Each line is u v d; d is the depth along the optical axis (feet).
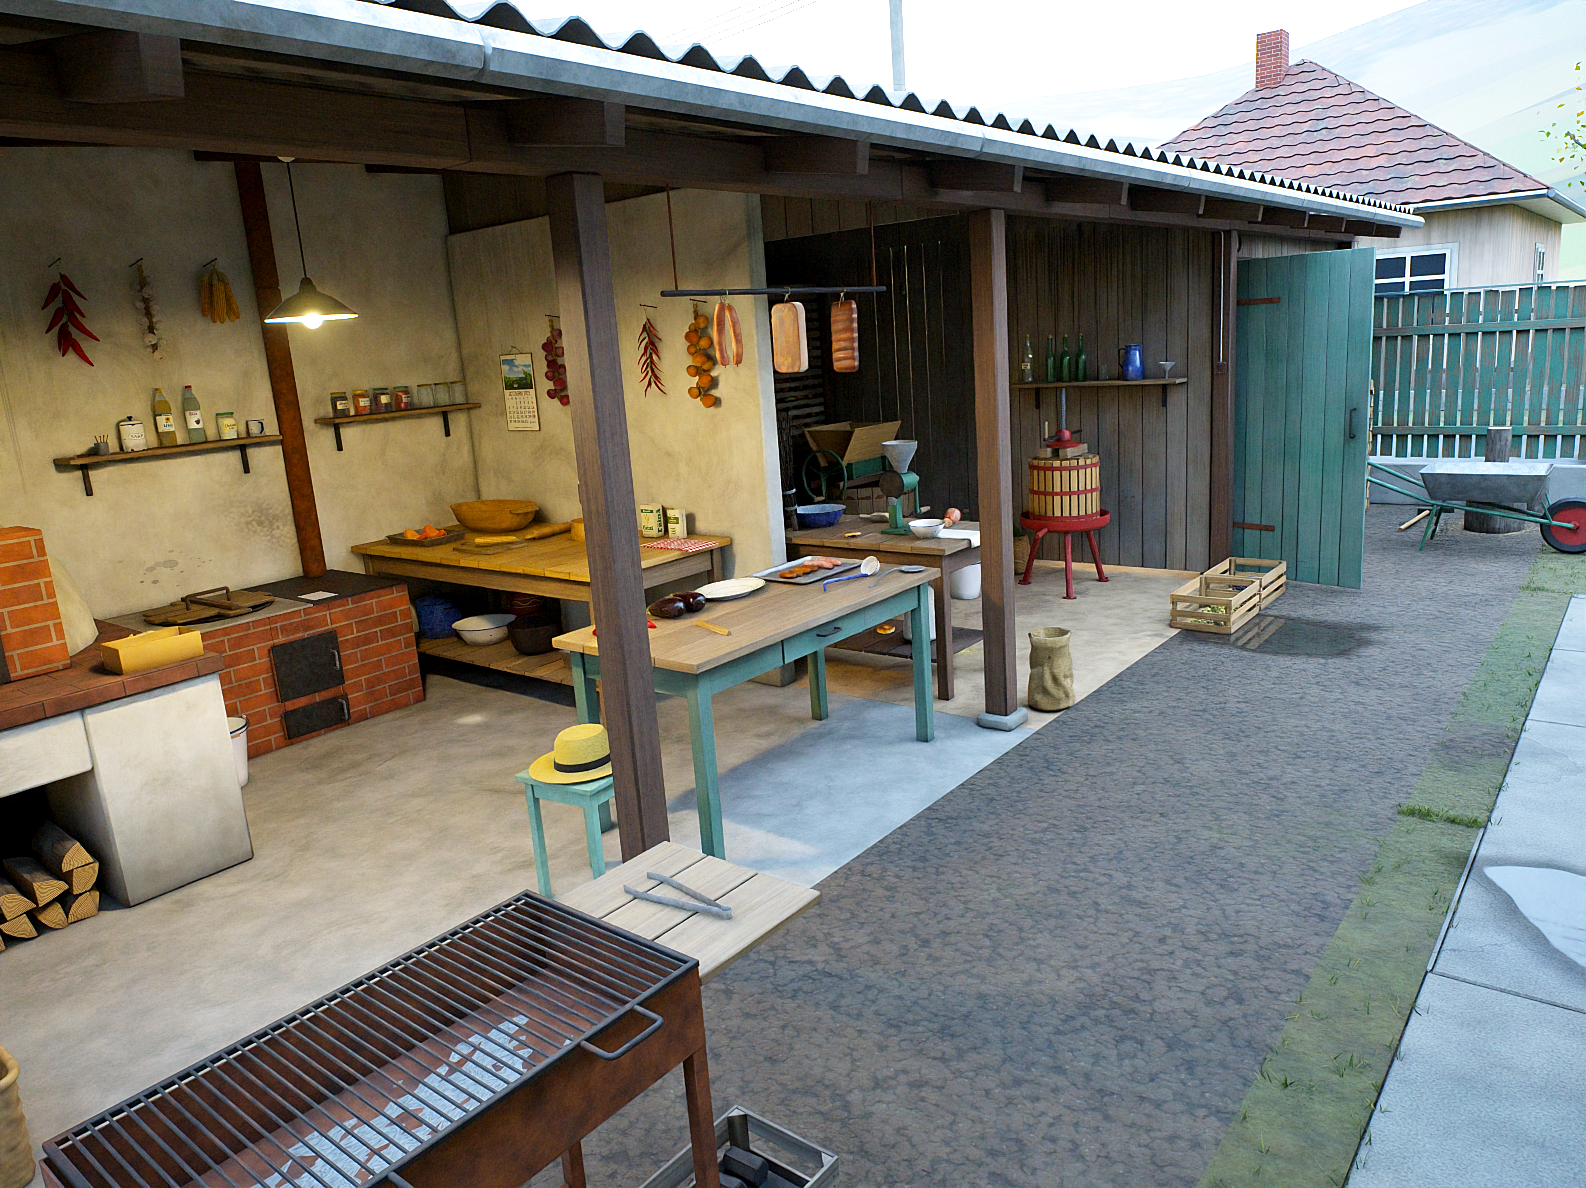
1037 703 16.348
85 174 16.618
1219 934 10.258
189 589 18.346
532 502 20.907
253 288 18.739
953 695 17.286
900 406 27.534
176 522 18.094
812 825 13.171
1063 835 12.460
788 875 11.990
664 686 12.098
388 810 14.515
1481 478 23.624
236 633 16.501
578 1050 5.046
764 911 6.274
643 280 18.386
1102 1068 8.549
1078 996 9.483
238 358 18.647
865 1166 7.721
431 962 5.910
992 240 14.326
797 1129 8.134
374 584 18.552
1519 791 12.681
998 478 15.022
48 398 16.500
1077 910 10.862
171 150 17.532
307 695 17.463
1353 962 9.663
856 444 25.871
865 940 10.608
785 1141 7.486
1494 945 9.744
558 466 20.841
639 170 9.458
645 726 10.116
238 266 18.512
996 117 11.632
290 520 19.602
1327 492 21.774
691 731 11.905
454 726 17.670
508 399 21.315
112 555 17.381
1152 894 11.055
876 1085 8.549
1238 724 15.363
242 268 18.566
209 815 12.875
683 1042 5.612
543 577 17.074
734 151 10.358
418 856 13.095
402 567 19.614
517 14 6.822
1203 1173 7.425
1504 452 25.879
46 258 16.318
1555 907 10.261
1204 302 22.374
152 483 17.753
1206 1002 9.266
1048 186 15.275
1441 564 23.470
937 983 9.825
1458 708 15.339
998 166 12.436
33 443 16.397
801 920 11.058
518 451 21.511
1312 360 21.507
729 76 7.983
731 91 7.952
